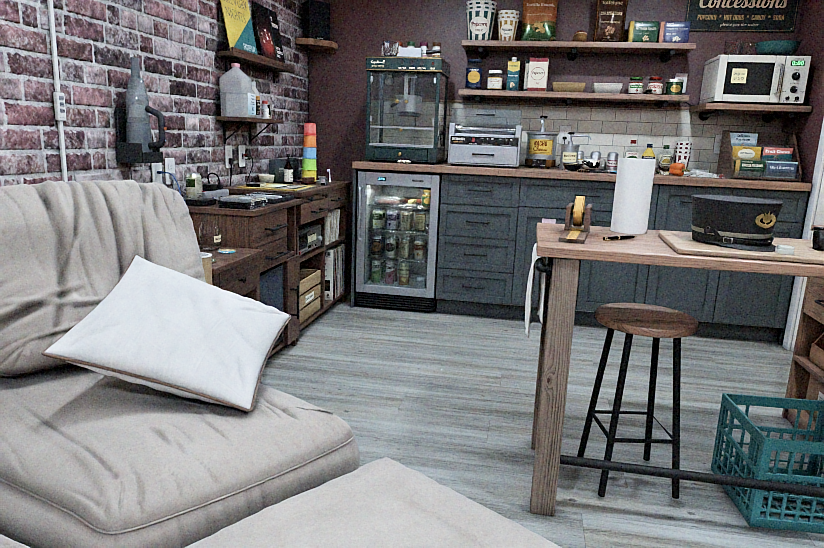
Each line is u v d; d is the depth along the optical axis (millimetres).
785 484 1725
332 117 4314
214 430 1212
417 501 1106
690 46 3594
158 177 2643
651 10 3808
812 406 2042
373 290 3896
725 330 3621
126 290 1392
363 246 3848
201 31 2903
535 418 2193
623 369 1864
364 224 3818
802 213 3346
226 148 3208
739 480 1741
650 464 2150
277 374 2810
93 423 1227
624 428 2415
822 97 3303
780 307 3468
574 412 2540
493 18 3838
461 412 2498
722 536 1766
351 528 1021
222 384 1274
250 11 3364
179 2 2707
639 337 3571
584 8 3875
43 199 1470
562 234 1795
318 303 3585
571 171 3604
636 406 2624
